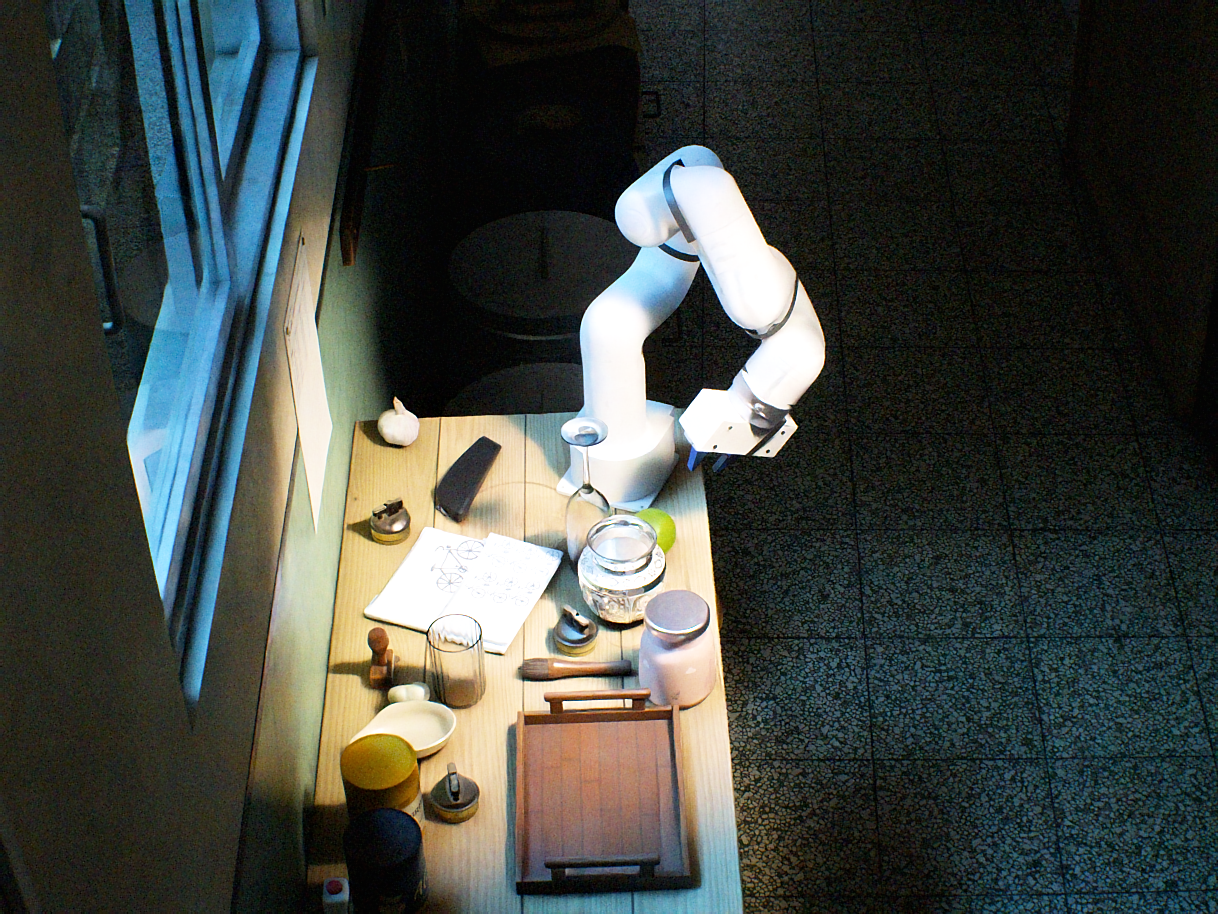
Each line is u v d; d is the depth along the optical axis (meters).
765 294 2.394
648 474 2.694
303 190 2.437
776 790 3.395
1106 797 3.349
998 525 3.908
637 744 2.357
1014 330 4.415
